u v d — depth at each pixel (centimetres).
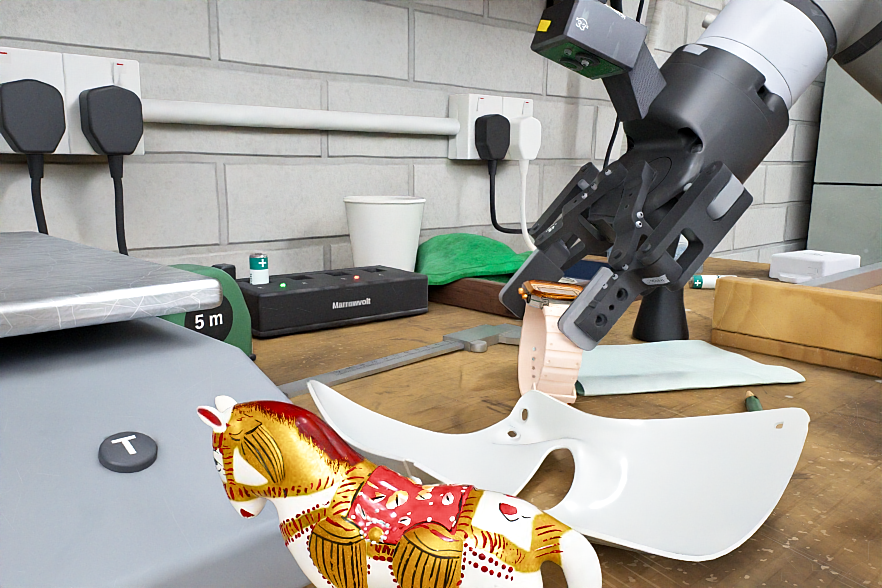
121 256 33.8
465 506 16.8
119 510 20.0
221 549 19.8
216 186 70.8
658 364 48.6
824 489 31.2
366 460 18.0
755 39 38.0
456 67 89.6
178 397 24.9
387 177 84.8
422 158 88.0
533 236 45.6
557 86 103.0
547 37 37.3
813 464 33.7
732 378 44.6
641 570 24.8
